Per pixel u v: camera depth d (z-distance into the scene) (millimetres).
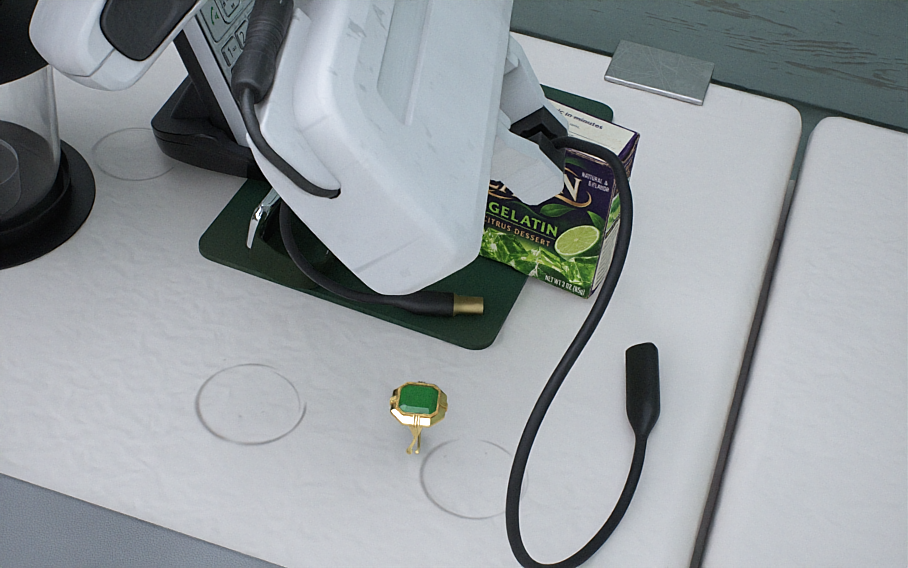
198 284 628
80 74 451
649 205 691
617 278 496
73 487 546
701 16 1321
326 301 627
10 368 585
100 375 586
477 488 562
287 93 443
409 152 454
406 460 569
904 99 1306
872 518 568
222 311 617
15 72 569
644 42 1351
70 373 586
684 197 697
